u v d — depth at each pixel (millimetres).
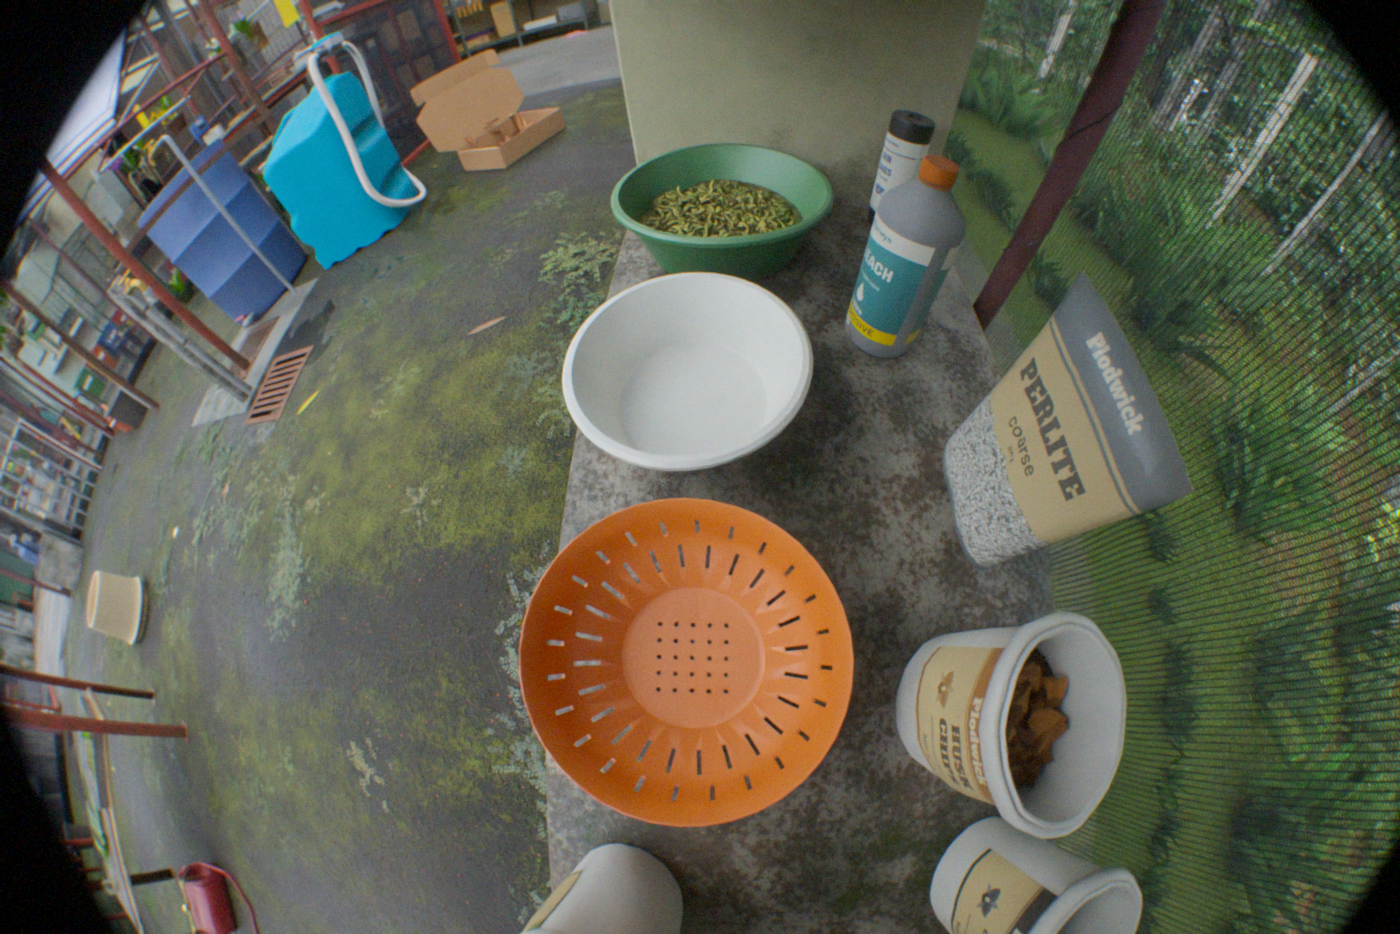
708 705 334
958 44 319
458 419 747
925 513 400
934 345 483
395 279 966
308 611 589
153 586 567
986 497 325
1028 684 230
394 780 480
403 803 465
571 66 1952
